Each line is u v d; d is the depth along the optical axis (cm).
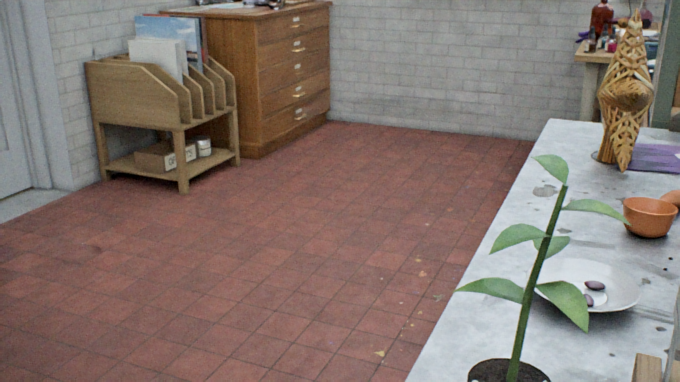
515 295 43.4
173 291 247.2
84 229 300.9
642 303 65.4
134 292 246.6
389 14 440.5
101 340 216.9
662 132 123.6
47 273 261.0
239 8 398.7
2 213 319.7
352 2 448.2
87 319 229.0
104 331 221.9
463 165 384.9
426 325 224.7
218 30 375.2
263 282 253.5
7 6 318.4
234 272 261.2
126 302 239.7
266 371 201.0
